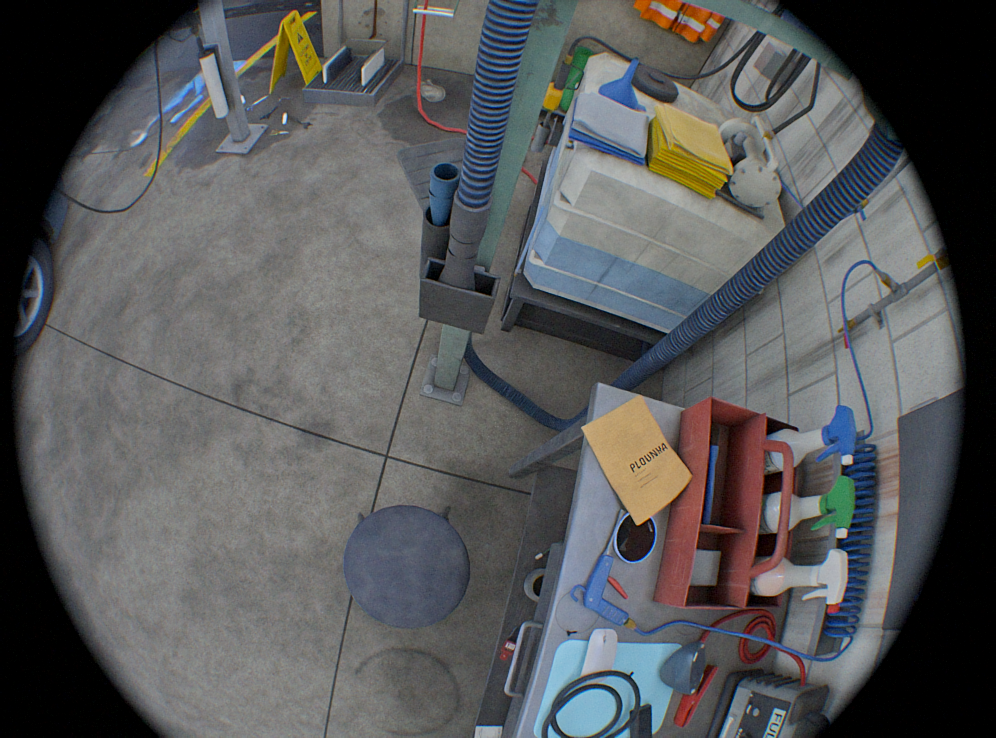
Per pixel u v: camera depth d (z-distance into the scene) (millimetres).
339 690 1278
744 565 646
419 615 1014
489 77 387
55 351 1394
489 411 1714
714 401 744
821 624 537
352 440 1593
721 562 718
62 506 1195
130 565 1231
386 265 1837
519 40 339
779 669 674
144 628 1153
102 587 1147
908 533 395
